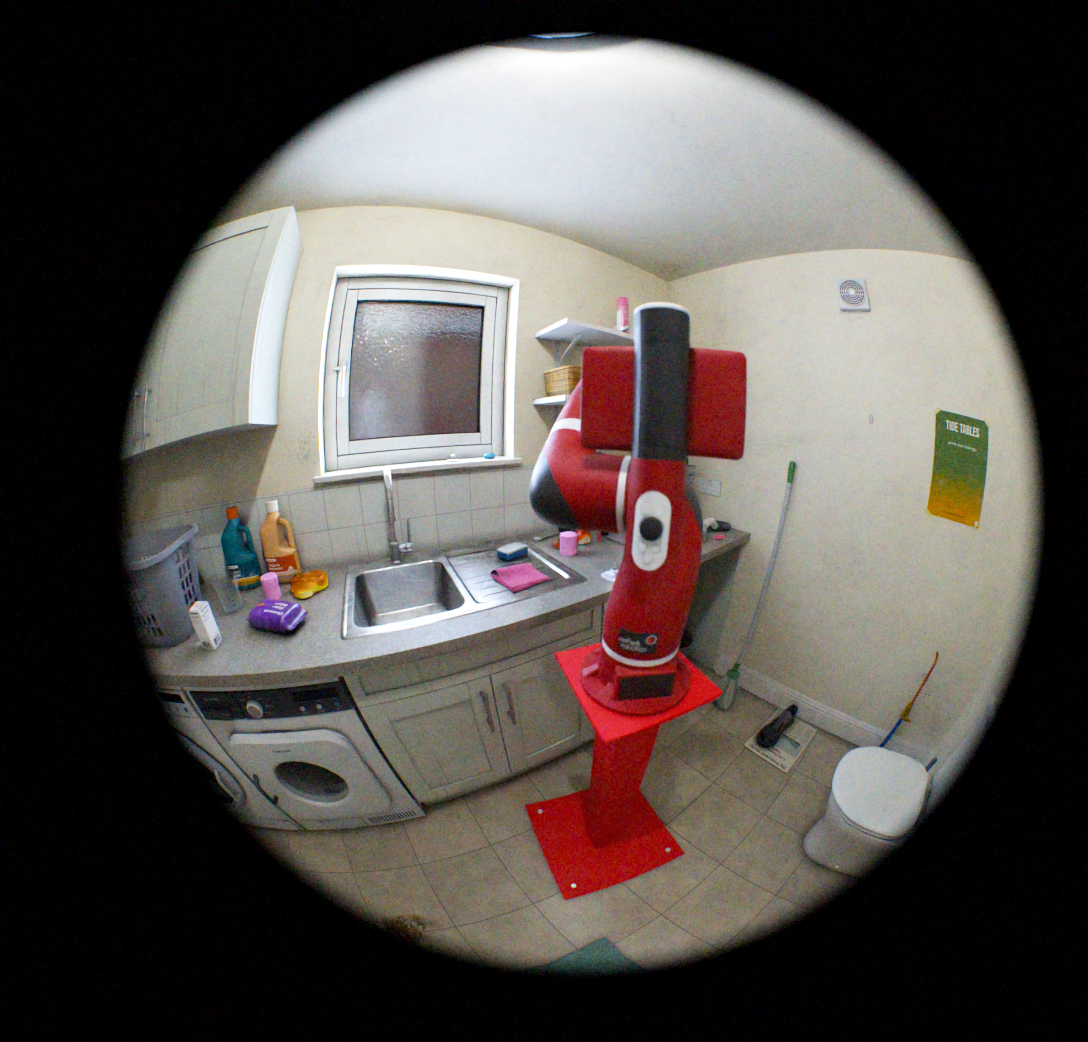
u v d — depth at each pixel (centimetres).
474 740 82.2
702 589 177.8
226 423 44.9
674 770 107.0
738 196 71.4
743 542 147.5
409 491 111.3
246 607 57.3
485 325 124.8
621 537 140.7
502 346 131.8
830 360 102.4
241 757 28.8
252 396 50.2
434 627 71.5
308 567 90.2
